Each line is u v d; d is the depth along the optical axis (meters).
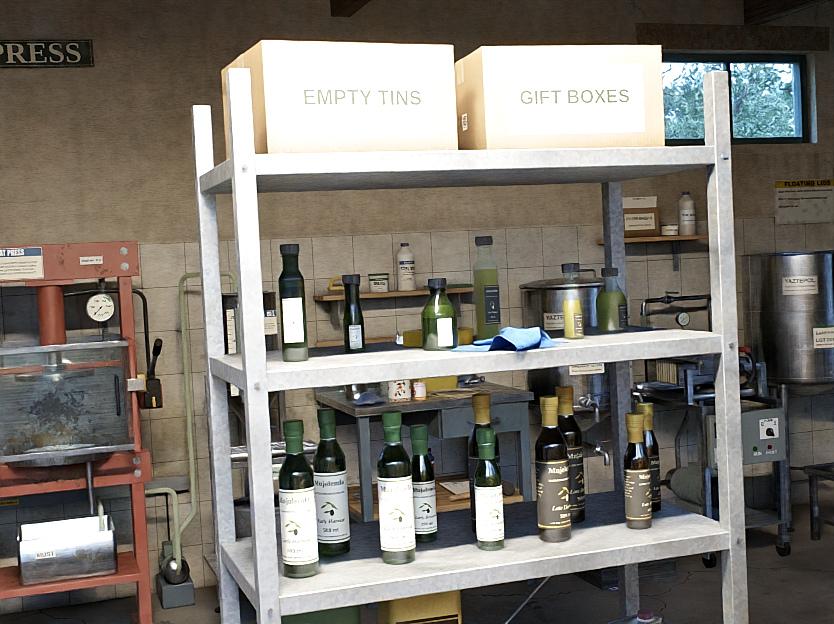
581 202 5.901
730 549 2.207
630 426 2.253
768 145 6.255
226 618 2.322
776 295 5.750
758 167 6.241
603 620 4.560
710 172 2.191
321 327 5.474
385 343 2.405
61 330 4.463
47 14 5.039
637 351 2.132
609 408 5.362
